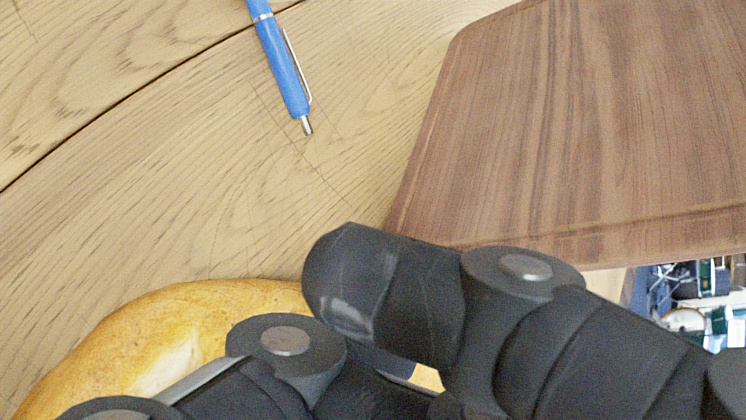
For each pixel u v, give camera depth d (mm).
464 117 244
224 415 52
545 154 186
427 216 220
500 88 235
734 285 3968
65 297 133
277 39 197
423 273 54
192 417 51
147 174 160
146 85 167
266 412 57
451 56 294
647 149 147
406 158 260
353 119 236
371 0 259
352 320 57
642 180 143
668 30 165
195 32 179
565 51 212
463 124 241
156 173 163
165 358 115
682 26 159
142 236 156
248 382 59
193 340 121
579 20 217
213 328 126
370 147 242
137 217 156
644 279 3555
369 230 61
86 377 99
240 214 186
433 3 305
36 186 129
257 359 65
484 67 258
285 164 204
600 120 172
